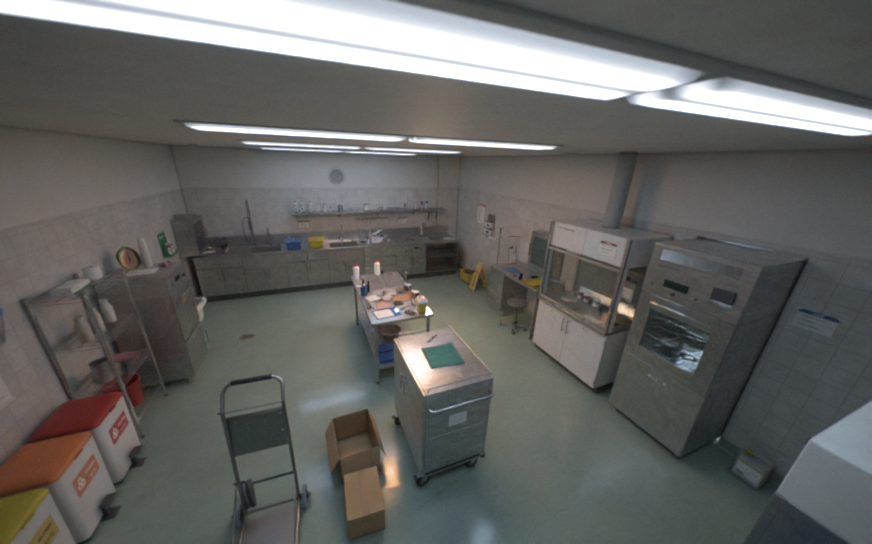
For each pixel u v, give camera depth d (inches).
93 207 123.64
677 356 116.87
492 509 93.80
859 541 31.09
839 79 23.94
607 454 113.03
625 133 63.69
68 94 39.56
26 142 96.60
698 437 109.08
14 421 83.02
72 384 103.39
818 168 87.89
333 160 243.69
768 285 88.17
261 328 190.06
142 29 15.73
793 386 97.37
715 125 49.21
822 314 90.09
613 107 37.37
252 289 228.52
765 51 18.91
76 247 112.20
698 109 31.62
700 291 97.01
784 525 36.24
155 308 125.76
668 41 17.88
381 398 136.59
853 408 86.71
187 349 135.55
